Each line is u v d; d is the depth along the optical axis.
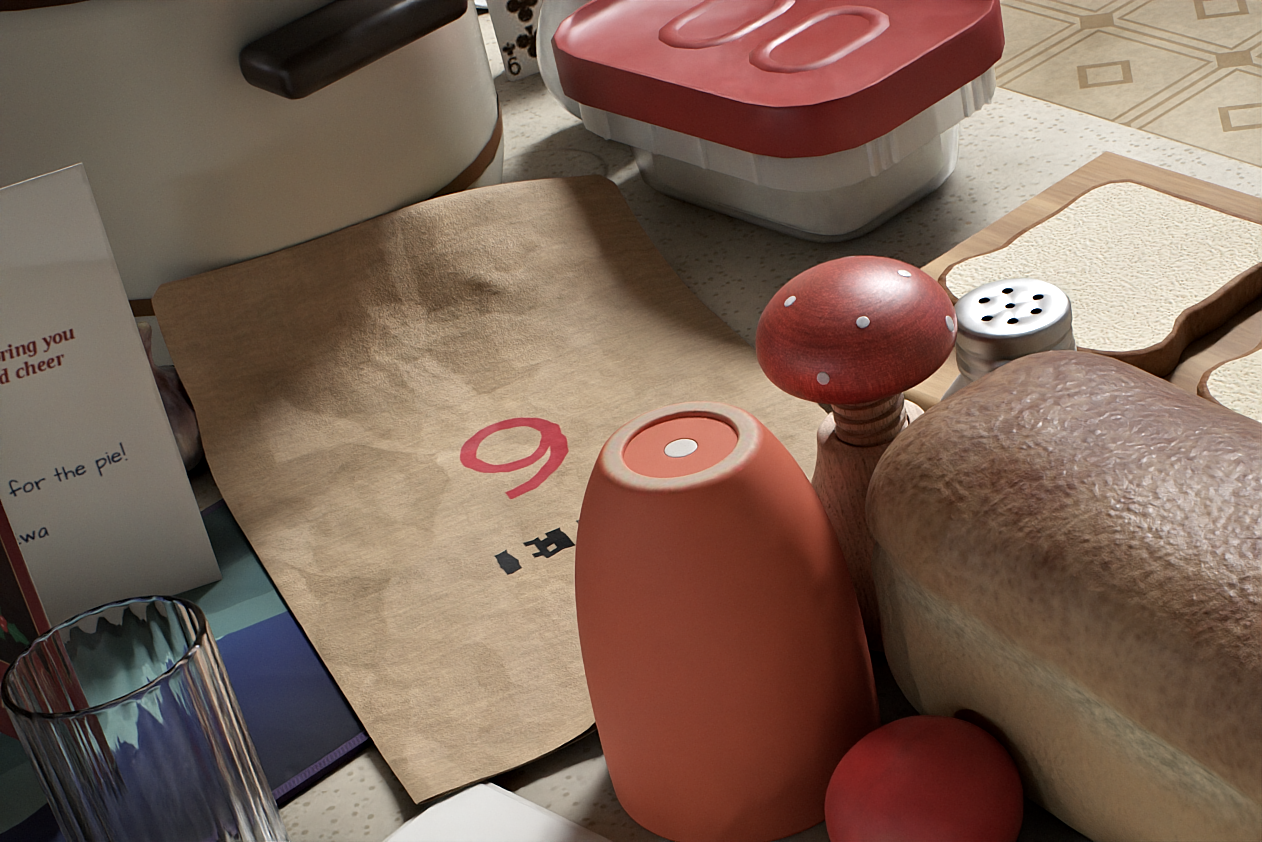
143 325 1.028
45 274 0.907
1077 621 0.724
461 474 1.020
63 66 1.013
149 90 1.017
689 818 0.826
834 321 0.813
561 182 1.126
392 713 0.908
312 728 0.912
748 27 1.127
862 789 0.771
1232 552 0.707
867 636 0.876
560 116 1.268
